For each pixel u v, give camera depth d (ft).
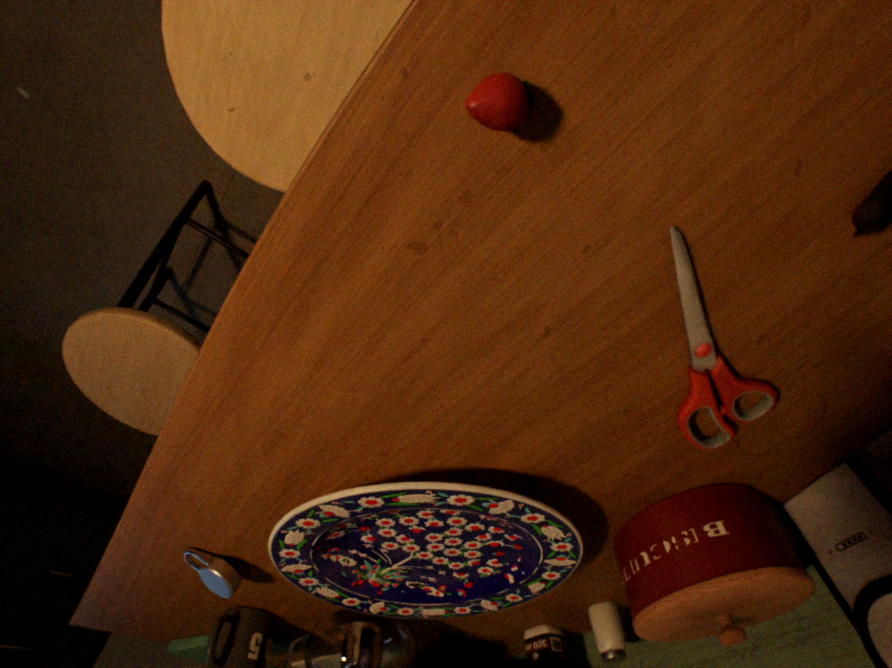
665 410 1.024
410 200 0.686
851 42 0.540
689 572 1.096
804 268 0.778
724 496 1.213
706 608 1.124
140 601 1.817
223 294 3.610
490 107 0.528
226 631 1.722
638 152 0.642
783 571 1.026
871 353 0.933
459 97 0.590
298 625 1.985
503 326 0.849
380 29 1.302
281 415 0.993
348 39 1.317
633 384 0.963
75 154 2.791
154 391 2.304
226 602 1.794
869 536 1.095
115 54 2.428
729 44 0.542
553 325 0.851
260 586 1.658
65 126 2.671
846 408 1.062
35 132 2.683
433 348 0.879
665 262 0.767
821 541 1.208
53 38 2.360
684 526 1.187
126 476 5.334
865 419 1.098
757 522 1.147
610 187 0.679
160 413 2.417
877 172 0.657
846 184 0.670
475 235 0.728
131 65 2.472
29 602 4.281
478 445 1.078
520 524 1.140
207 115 1.433
